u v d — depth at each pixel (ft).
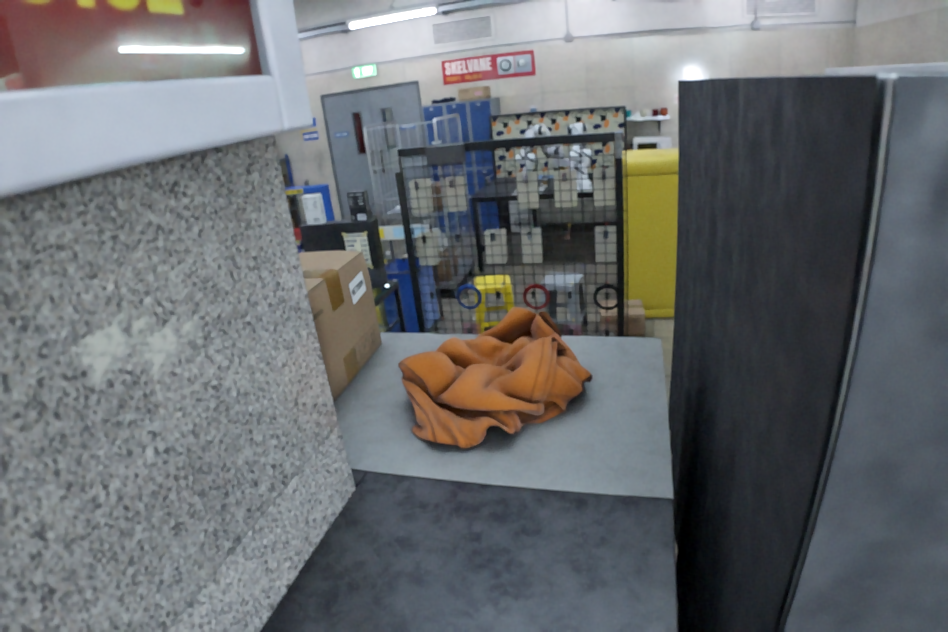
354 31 23.444
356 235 9.019
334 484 2.101
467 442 2.413
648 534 1.840
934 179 0.734
